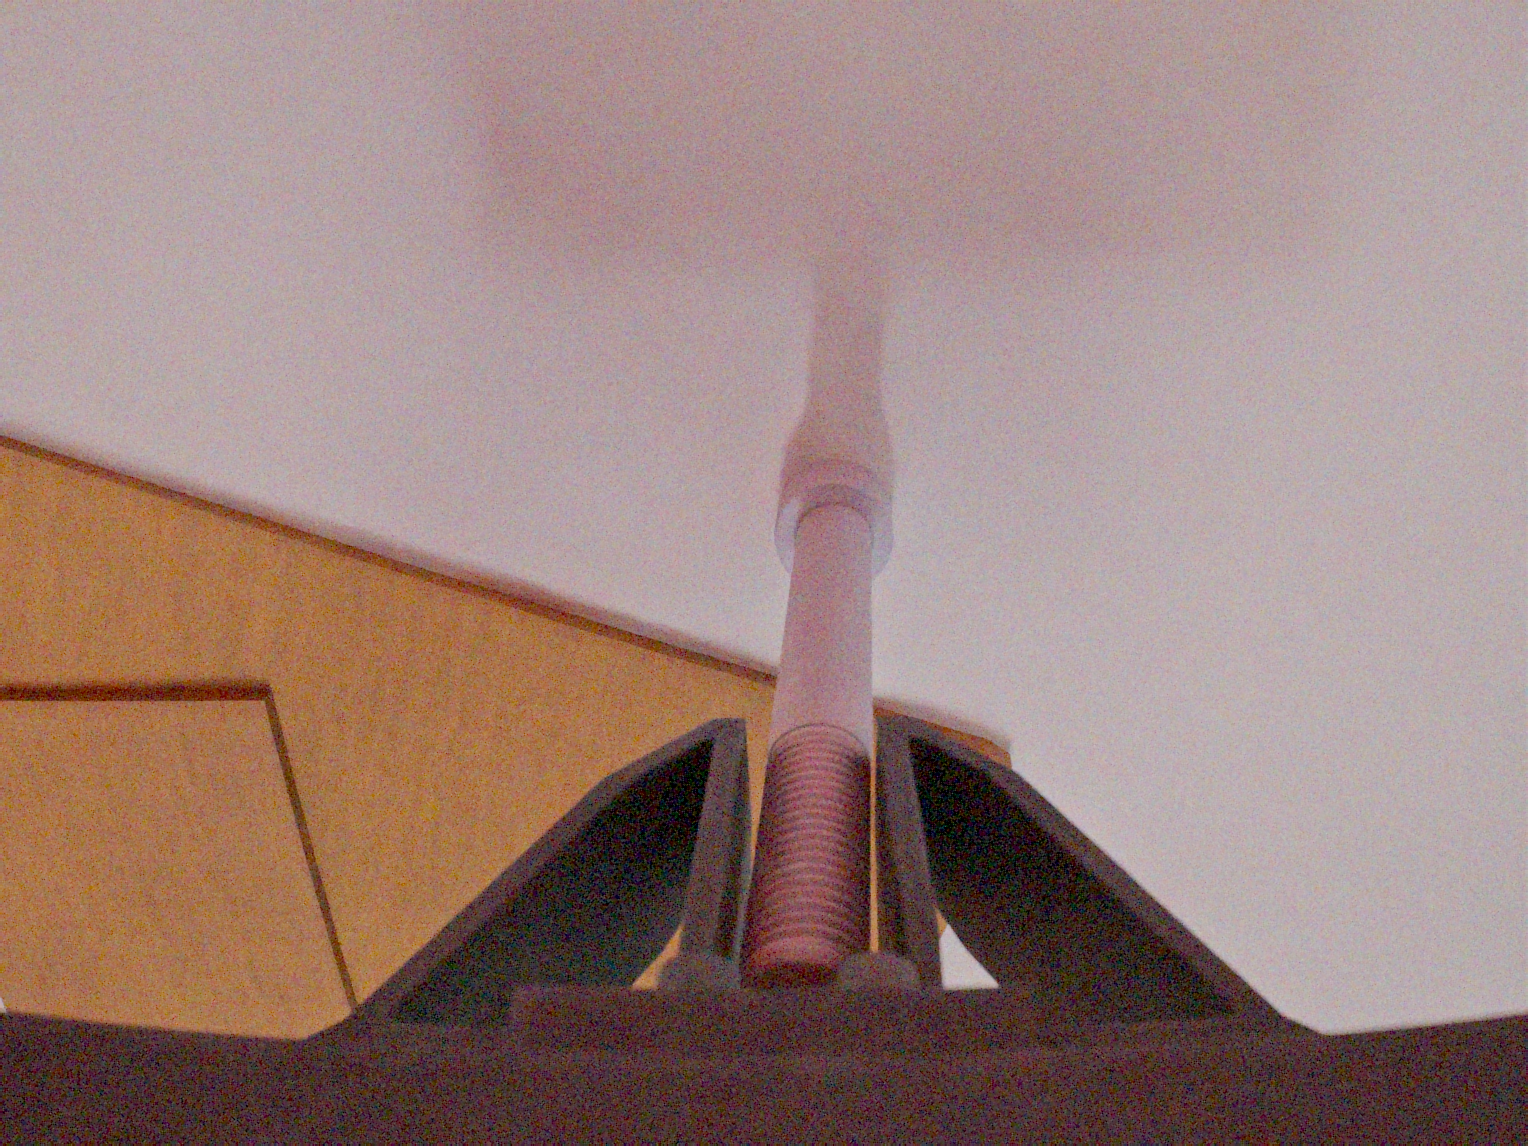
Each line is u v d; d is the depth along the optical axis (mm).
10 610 197
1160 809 199
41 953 223
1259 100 156
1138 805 199
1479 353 166
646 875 112
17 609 197
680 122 164
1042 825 99
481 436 183
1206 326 169
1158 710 192
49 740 203
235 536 188
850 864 101
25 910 219
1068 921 100
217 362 182
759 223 168
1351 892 202
